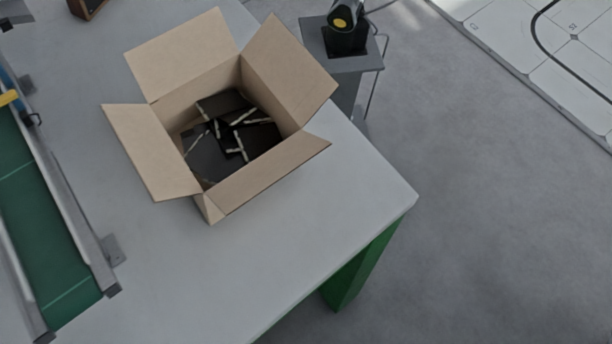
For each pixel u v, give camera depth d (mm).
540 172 1719
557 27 2092
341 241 871
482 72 1964
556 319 1453
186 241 870
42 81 1066
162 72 888
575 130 1814
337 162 957
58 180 799
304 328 1438
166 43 891
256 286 828
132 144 771
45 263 719
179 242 869
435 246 1573
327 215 897
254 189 729
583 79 1938
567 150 1768
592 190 1682
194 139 925
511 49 2024
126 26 1155
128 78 1071
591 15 2131
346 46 1181
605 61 1989
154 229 882
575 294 1492
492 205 1651
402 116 1848
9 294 820
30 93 1043
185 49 904
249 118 932
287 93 873
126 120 807
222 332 788
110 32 1145
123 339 782
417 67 1978
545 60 1999
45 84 1061
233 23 1161
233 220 892
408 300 1482
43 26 1155
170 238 873
